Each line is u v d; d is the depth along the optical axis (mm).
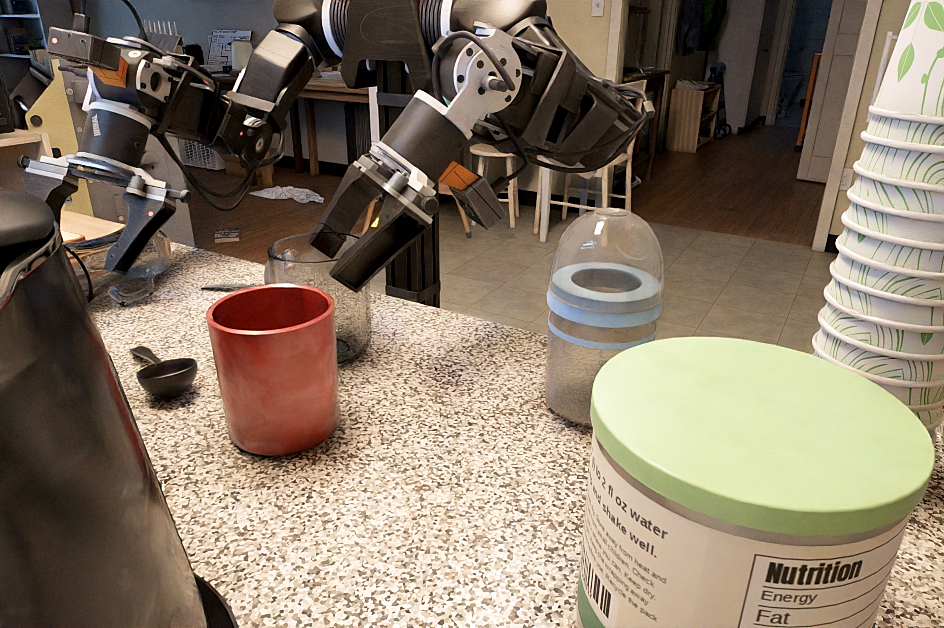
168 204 671
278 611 339
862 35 3282
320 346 438
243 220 4155
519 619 336
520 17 779
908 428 269
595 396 289
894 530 243
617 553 279
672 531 251
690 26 5983
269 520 399
